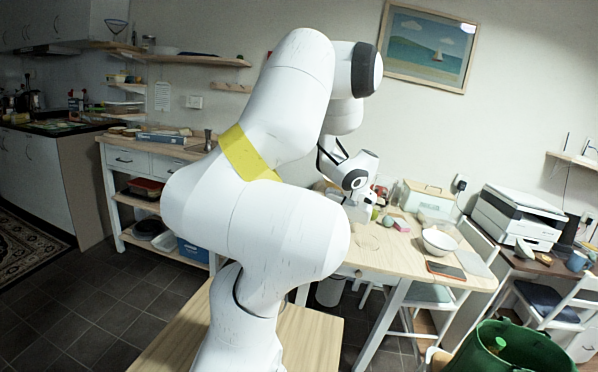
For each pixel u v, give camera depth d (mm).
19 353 709
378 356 1167
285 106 270
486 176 1320
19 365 666
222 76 1410
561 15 907
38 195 1348
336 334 512
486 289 695
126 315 1111
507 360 578
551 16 926
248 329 301
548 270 859
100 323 1016
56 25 1141
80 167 1332
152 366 362
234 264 346
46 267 1214
